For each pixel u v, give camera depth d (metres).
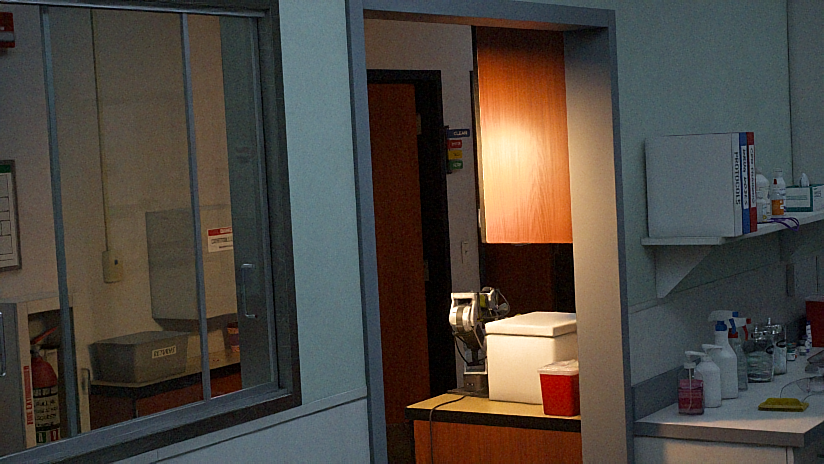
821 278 5.713
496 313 4.913
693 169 4.238
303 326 2.950
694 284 4.647
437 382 7.659
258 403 2.821
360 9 3.103
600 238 4.180
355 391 3.092
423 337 7.637
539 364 4.536
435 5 3.352
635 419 4.223
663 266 4.375
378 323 3.151
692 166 4.239
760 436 4.017
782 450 3.993
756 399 4.452
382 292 7.569
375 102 7.507
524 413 4.425
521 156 4.322
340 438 3.053
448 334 7.615
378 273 7.558
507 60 4.320
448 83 7.642
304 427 2.951
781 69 5.344
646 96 4.350
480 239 7.882
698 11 4.690
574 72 4.180
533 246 8.909
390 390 7.607
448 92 7.641
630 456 4.211
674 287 4.514
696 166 4.232
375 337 3.141
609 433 4.217
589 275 4.209
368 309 3.120
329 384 3.022
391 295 7.582
